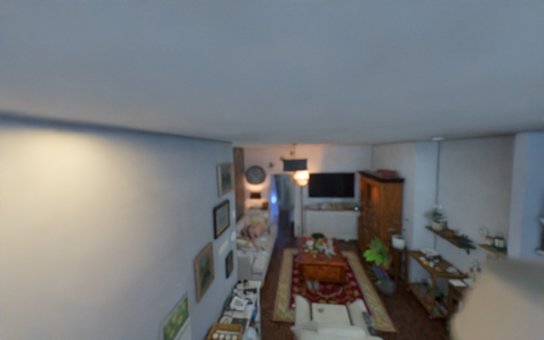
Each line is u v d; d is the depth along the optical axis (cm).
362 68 32.3
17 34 21.3
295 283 378.5
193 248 159.0
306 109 63.4
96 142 84.4
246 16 19.3
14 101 46.8
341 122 95.3
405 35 23.1
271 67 31.1
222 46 24.6
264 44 24.4
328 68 32.0
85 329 79.2
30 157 63.7
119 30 21.0
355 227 553.2
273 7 18.2
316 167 564.2
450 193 309.6
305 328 211.5
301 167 345.6
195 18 19.4
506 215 225.5
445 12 19.4
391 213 388.7
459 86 43.0
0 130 57.4
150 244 113.8
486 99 55.5
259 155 583.3
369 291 352.7
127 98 46.4
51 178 69.0
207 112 64.6
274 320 296.7
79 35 21.7
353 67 31.8
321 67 31.5
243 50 25.7
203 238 175.4
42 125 66.8
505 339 39.6
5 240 58.1
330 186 552.8
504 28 22.2
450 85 42.2
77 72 31.3
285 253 490.4
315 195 561.9
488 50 27.2
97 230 84.4
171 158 133.3
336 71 33.3
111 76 33.2
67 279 73.3
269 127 108.5
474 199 266.9
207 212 183.5
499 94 50.4
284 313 309.1
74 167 76.1
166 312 126.5
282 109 62.6
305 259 378.0
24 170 62.3
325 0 17.5
